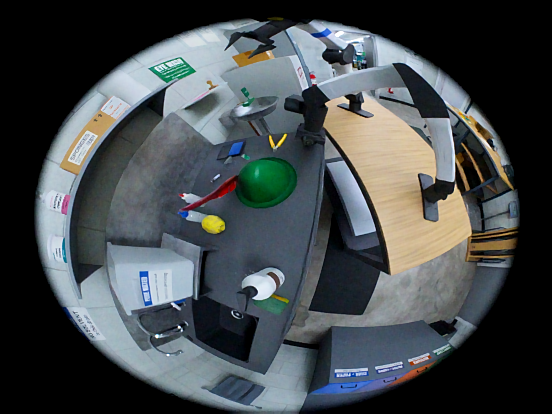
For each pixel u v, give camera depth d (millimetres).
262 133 1145
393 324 671
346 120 425
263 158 495
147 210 394
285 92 585
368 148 371
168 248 427
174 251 411
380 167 346
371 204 346
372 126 382
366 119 398
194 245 383
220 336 483
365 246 944
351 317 892
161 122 311
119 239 275
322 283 1096
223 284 428
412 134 313
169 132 375
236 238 455
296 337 964
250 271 411
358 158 376
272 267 395
